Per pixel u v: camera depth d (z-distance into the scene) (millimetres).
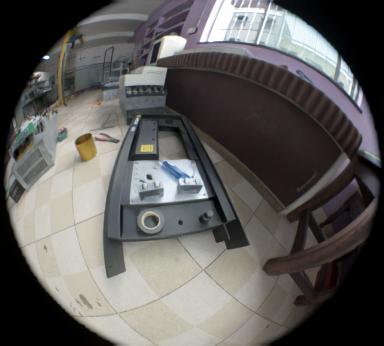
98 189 295
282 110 277
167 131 662
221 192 304
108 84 881
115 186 230
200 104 580
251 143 443
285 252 274
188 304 138
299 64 215
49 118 220
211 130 598
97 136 478
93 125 548
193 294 164
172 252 244
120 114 731
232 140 518
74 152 351
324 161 194
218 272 222
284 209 381
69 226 165
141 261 203
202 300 151
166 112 886
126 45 1667
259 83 289
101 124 574
